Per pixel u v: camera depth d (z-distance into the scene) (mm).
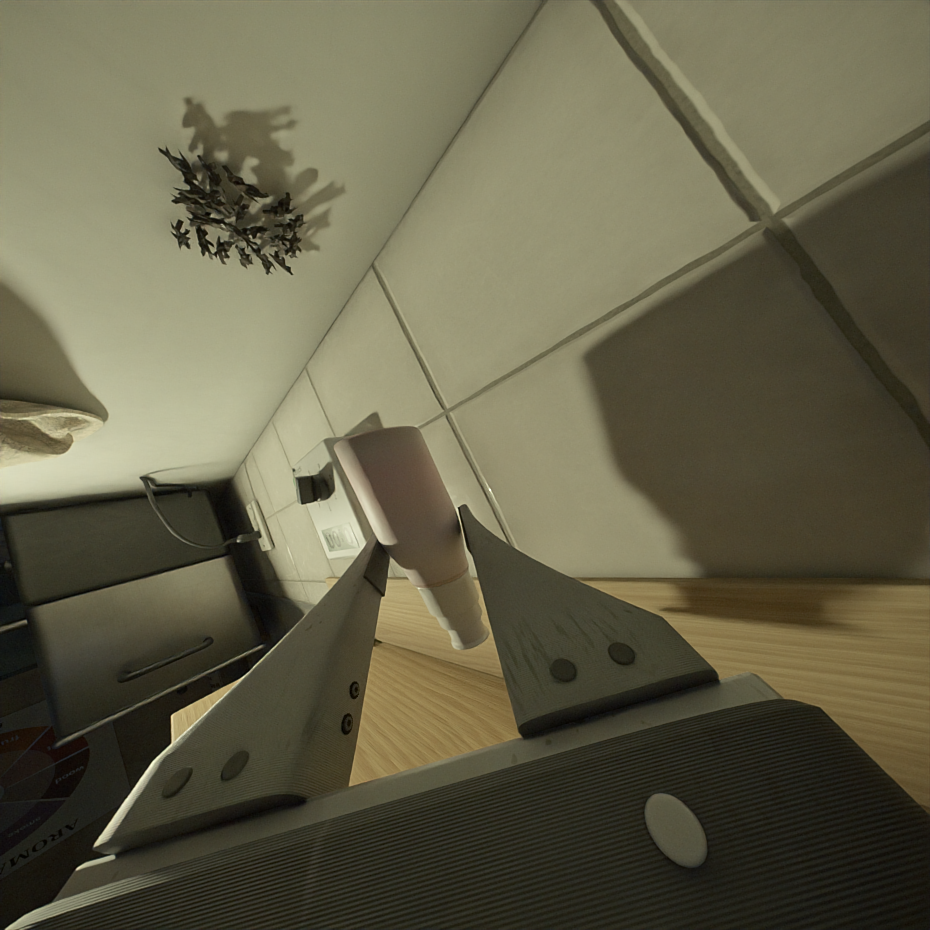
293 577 491
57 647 441
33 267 150
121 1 88
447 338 173
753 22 80
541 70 115
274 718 60
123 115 110
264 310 217
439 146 146
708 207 93
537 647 59
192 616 544
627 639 56
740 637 106
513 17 112
